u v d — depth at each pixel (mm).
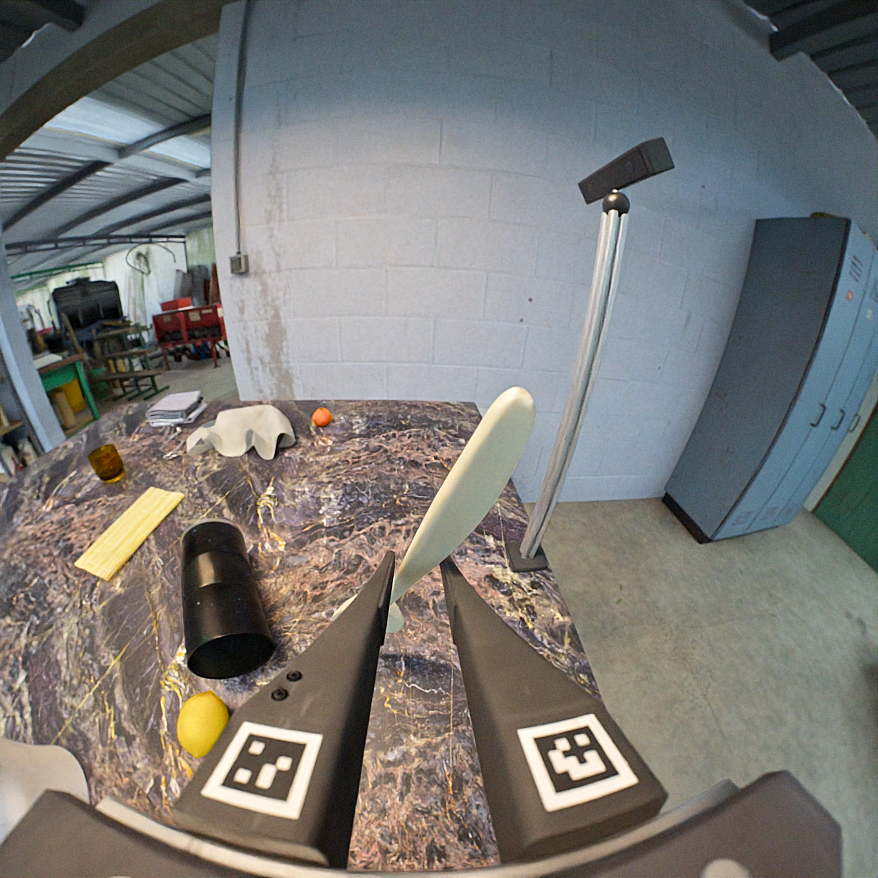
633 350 1178
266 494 556
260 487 574
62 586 270
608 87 601
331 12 445
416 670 293
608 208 203
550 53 551
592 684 267
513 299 1079
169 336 4003
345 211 893
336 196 861
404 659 304
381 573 117
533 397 1301
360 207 889
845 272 463
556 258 990
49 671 161
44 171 1120
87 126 949
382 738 222
